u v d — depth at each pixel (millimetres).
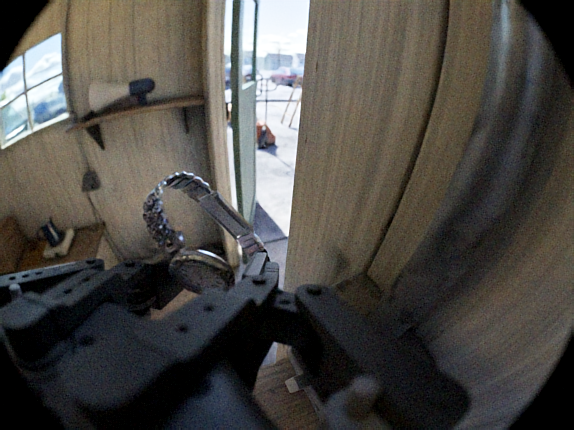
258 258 101
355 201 119
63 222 1072
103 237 1261
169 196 1385
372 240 111
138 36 749
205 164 1371
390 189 93
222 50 779
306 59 129
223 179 1167
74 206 1070
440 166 67
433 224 51
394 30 64
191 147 1264
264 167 3041
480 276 56
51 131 754
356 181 114
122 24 660
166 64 916
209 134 1052
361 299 103
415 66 63
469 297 60
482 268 55
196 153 1301
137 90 814
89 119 765
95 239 1092
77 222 1135
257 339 65
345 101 107
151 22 734
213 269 85
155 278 79
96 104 730
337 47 99
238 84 888
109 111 876
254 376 51
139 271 69
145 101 882
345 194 126
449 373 64
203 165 1369
